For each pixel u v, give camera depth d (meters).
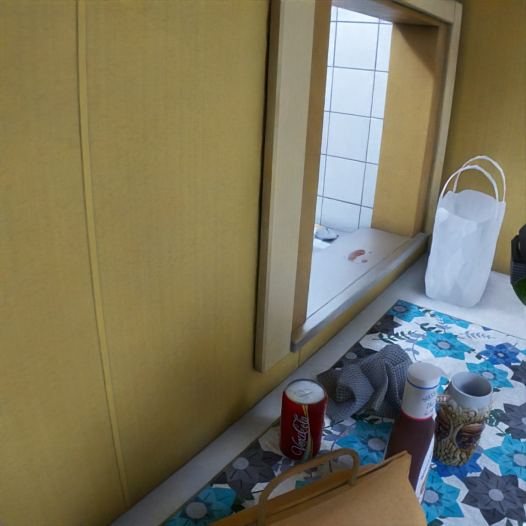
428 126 1.266
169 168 0.544
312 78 0.724
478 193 1.369
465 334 1.112
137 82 0.472
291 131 0.688
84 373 0.515
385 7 0.894
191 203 0.591
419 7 0.974
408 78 1.252
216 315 0.697
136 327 0.567
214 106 0.576
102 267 0.501
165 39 0.484
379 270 1.173
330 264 1.192
